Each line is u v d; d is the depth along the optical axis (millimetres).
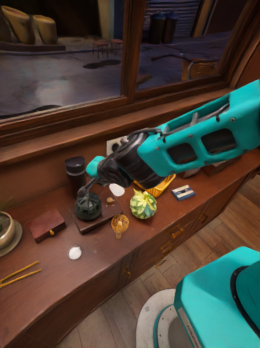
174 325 965
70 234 737
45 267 648
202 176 1029
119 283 1032
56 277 630
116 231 704
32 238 712
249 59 1150
